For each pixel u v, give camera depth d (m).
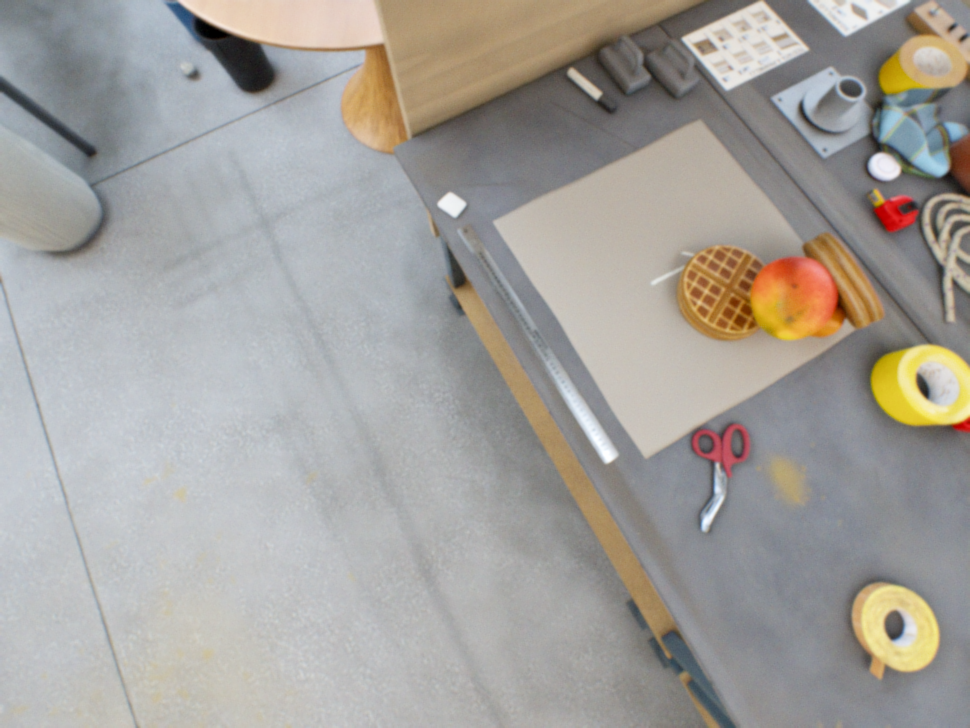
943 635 0.613
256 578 1.407
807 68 0.865
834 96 0.788
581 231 0.773
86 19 1.999
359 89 1.745
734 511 0.657
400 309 1.637
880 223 0.778
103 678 1.336
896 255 0.762
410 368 1.580
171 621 1.376
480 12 0.667
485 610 1.383
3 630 1.369
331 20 1.013
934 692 0.596
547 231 0.773
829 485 0.665
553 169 0.806
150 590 1.398
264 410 1.543
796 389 0.703
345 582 1.404
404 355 1.592
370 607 1.386
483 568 1.414
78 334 1.615
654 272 0.753
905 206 0.748
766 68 0.864
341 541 1.435
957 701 0.593
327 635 1.366
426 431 1.524
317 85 1.897
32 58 1.943
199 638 1.364
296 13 1.019
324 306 1.640
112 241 1.711
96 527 1.446
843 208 0.785
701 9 0.903
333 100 1.876
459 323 1.622
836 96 0.785
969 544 0.643
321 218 1.733
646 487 0.666
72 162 1.804
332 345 1.602
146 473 1.490
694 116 0.835
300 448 1.510
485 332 1.384
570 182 0.799
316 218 1.733
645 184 0.797
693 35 0.885
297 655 1.352
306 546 1.431
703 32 0.887
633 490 0.665
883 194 0.792
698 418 0.690
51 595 1.394
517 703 1.319
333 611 1.383
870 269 0.756
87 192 1.650
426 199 0.791
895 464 0.673
